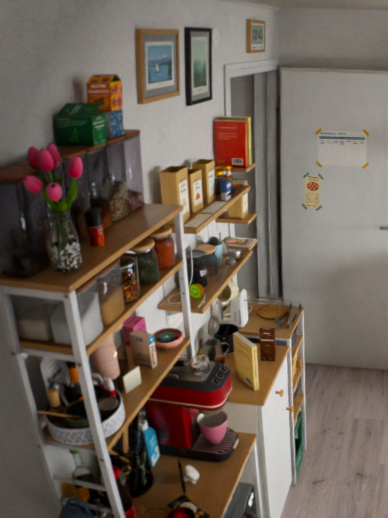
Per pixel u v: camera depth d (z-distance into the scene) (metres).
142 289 1.456
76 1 1.311
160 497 1.571
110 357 1.390
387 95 3.298
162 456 1.743
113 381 1.496
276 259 3.740
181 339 1.692
